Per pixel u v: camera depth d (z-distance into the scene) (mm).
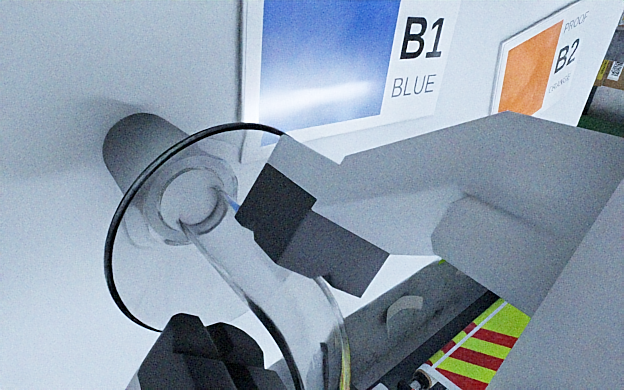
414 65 161
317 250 53
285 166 57
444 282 2828
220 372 57
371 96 152
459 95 196
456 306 3219
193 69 106
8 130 86
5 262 96
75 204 101
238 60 113
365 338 2386
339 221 51
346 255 56
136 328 130
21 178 91
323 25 124
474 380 1751
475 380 1751
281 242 51
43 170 93
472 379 1755
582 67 285
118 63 94
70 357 119
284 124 131
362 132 161
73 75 89
